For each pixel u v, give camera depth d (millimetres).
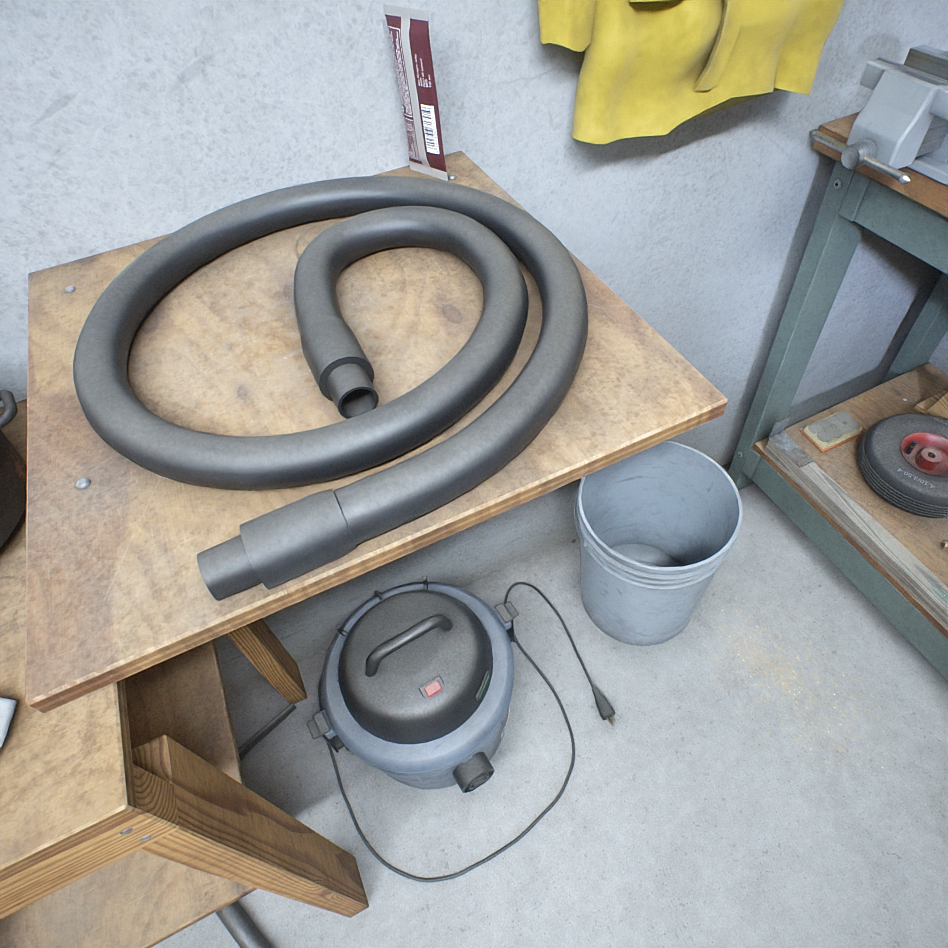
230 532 425
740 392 1474
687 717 1290
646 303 1114
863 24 909
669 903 1093
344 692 1059
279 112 654
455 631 1081
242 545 375
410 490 397
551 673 1367
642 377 495
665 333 1196
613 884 1116
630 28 686
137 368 541
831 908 1075
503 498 431
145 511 441
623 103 770
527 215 591
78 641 380
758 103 922
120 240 669
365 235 604
